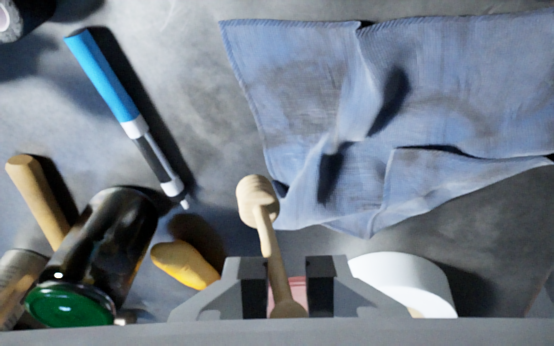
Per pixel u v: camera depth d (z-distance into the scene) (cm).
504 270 52.6
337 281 12.5
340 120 37.7
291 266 57.4
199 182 48.2
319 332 8.8
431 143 40.3
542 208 45.0
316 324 9.1
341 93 37.6
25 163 46.6
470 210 46.4
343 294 12.3
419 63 35.2
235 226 52.9
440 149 39.9
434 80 36.2
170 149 45.2
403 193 39.6
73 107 42.8
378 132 40.2
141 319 72.3
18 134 46.2
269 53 36.1
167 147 45.0
